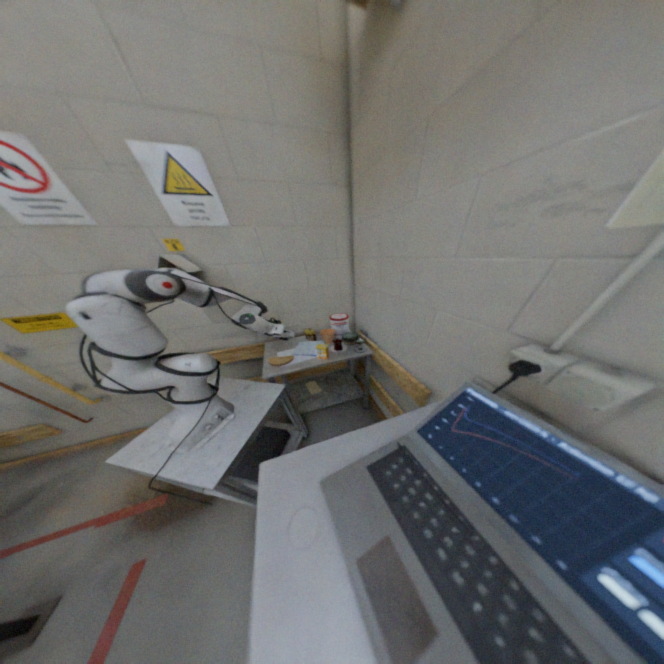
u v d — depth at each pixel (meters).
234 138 0.631
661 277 0.216
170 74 0.523
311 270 0.996
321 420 1.283
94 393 1.019
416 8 0.376
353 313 1.274
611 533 0.208
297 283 1.014
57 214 0.606
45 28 0.436
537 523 0.243
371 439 0.421
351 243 0.978
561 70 0.239
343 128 0.703
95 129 0.537
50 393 0.943
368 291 0.968
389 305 0.810
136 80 0.512
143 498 0.905
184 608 0.613
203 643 0.555
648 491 0.206
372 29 0.488
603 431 0.298
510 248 0.344
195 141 0.608
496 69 0.294
